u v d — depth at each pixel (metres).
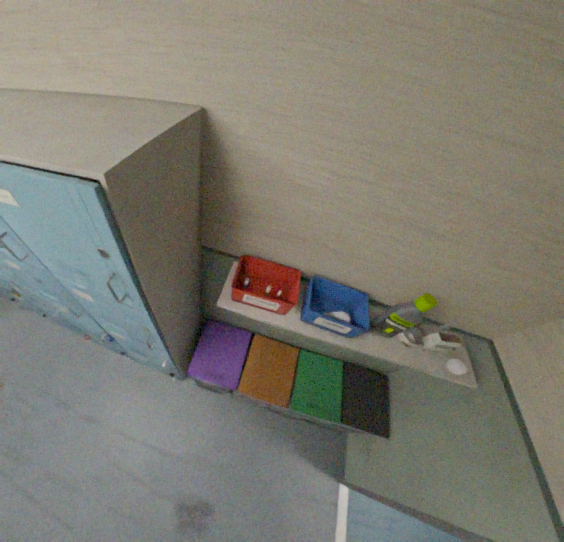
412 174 0.468
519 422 0.607
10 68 0.552
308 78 0.401
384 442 1.157
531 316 0.625
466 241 0.534
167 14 0.379
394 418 1.156
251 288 0.870
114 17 0.403
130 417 1.549
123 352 1.498
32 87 0.586
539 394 0.582
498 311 0.664
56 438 1.404
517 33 0.251
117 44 0.445
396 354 0.747
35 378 1.625
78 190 0.303
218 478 1.368
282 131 0.504
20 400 1.515
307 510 1.279
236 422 1.594
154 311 0.653
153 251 0.527
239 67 0.424
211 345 1.351
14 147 0.333
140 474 1.342
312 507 1.289
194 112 0.473
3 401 1.493
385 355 0.743
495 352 0.755
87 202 0.319
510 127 0.334
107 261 0.455
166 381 1.735
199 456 1.441
